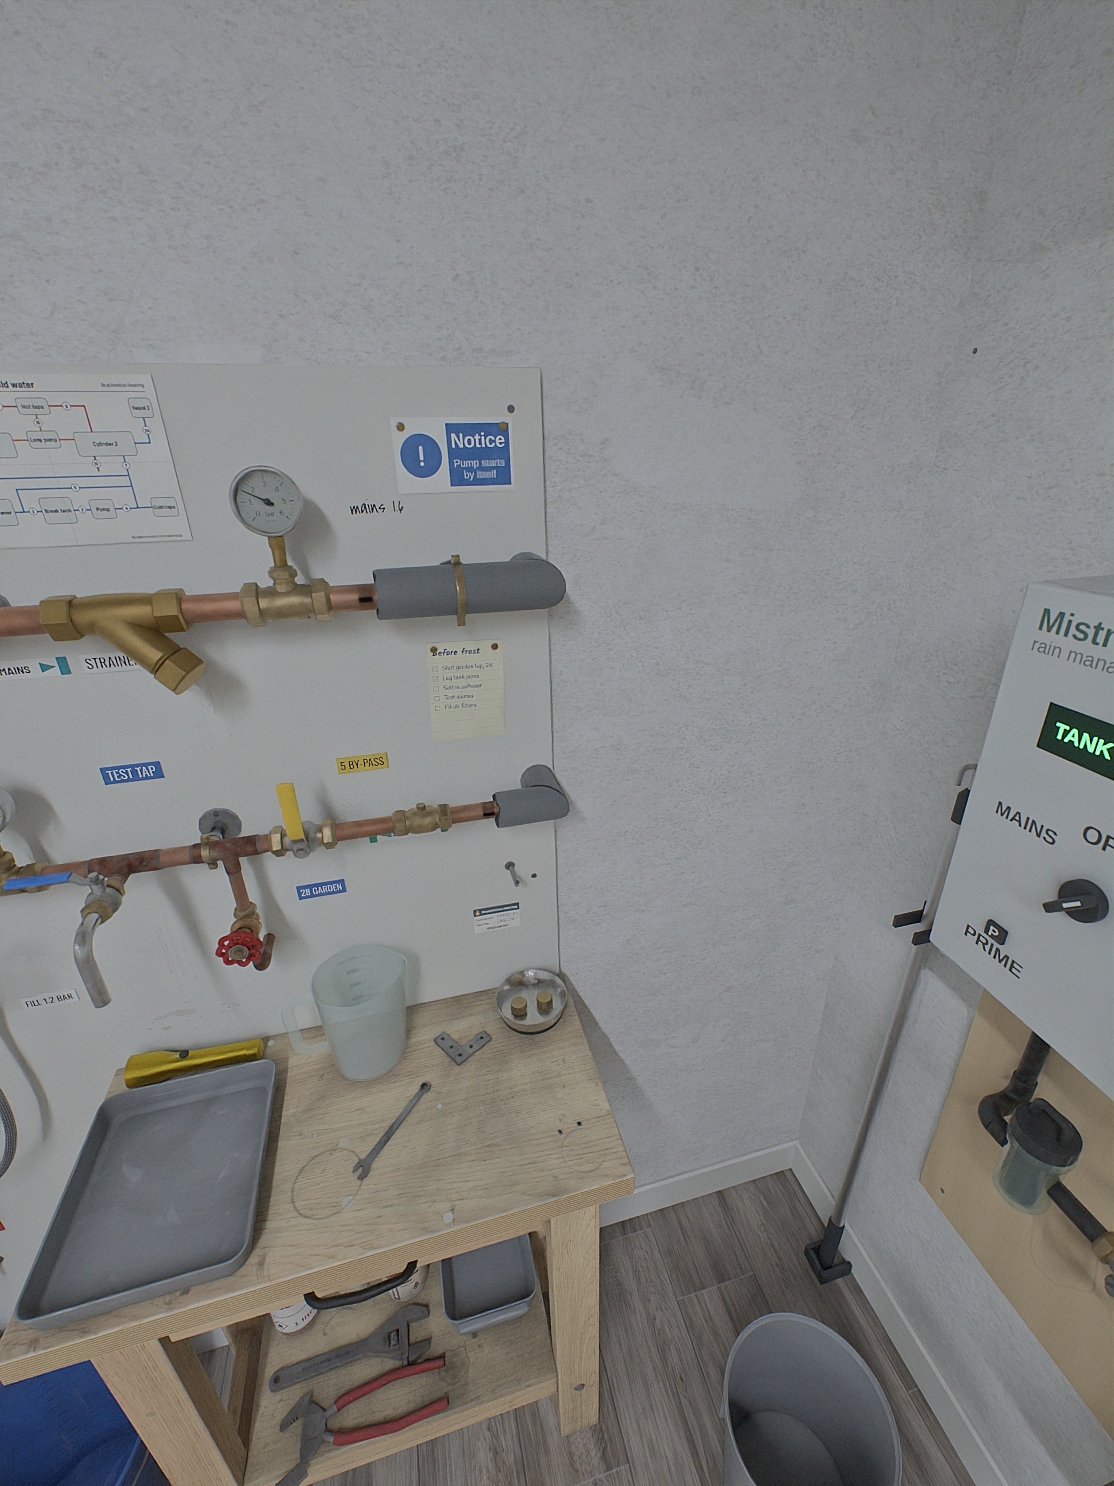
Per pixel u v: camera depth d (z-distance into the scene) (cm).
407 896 91.1
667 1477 104.7
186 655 62.9
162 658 61.9
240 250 59.8
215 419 63.1
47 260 56.7
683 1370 116.8
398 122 59.1
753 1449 107.1
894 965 107.6
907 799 99.9
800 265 73.0
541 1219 73.6
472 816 80.3
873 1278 122.8
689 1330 122.1
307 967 91.4
